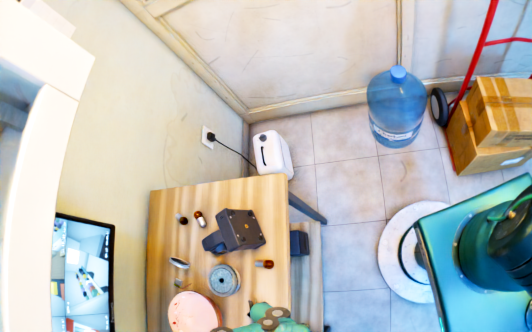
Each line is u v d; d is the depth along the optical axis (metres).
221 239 0.584
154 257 0.736
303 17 0.888
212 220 0.698
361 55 1.080
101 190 0.647
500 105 0.716
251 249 0.638
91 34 0.615
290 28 0.945
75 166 0.574
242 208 0.677
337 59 1.117
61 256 0.415
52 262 0.393
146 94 0.850
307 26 0.933
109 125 0.692
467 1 0.690
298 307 1.101
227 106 1.426
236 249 0.566
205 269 0.666
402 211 1.158
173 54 1.005
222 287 0.602
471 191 1.088
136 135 0.796
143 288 0.727
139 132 0.809
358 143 1.372
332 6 0.828
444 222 0.442
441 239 0.436
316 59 1.123
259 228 0.631
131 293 0.679
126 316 0.638
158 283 0.707
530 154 0.833
